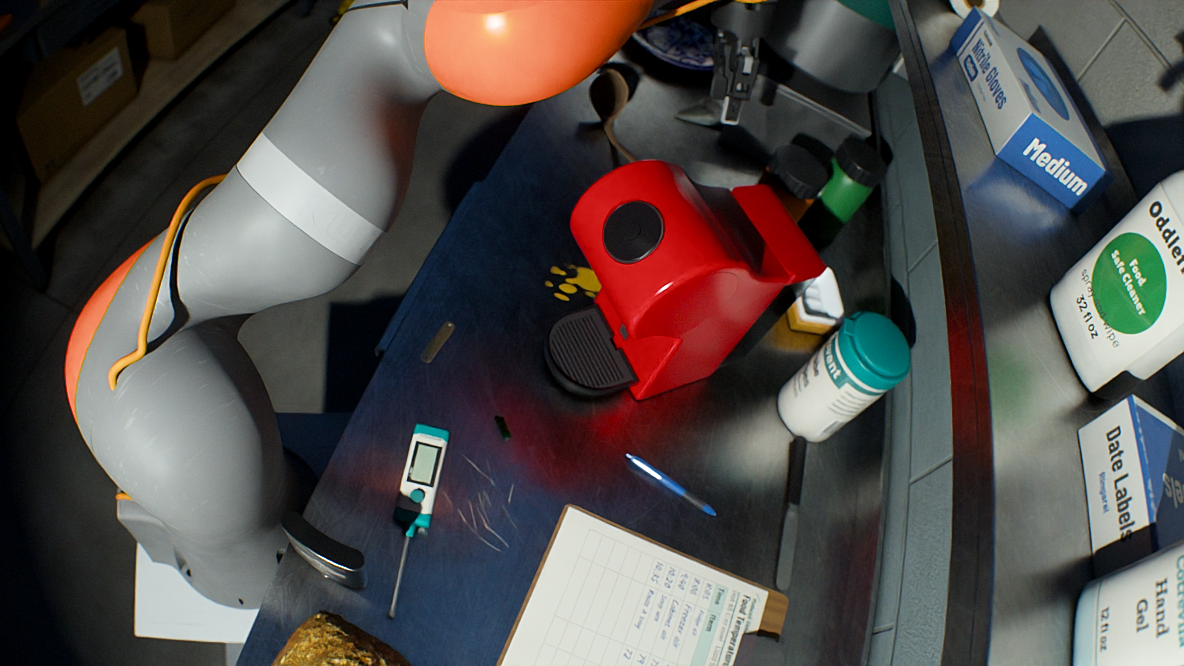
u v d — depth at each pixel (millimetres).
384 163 459
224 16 2169
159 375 435
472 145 2330
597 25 435
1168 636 188
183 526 479
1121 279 312
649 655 719
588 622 724
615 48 477
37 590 1232
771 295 761
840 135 1115
